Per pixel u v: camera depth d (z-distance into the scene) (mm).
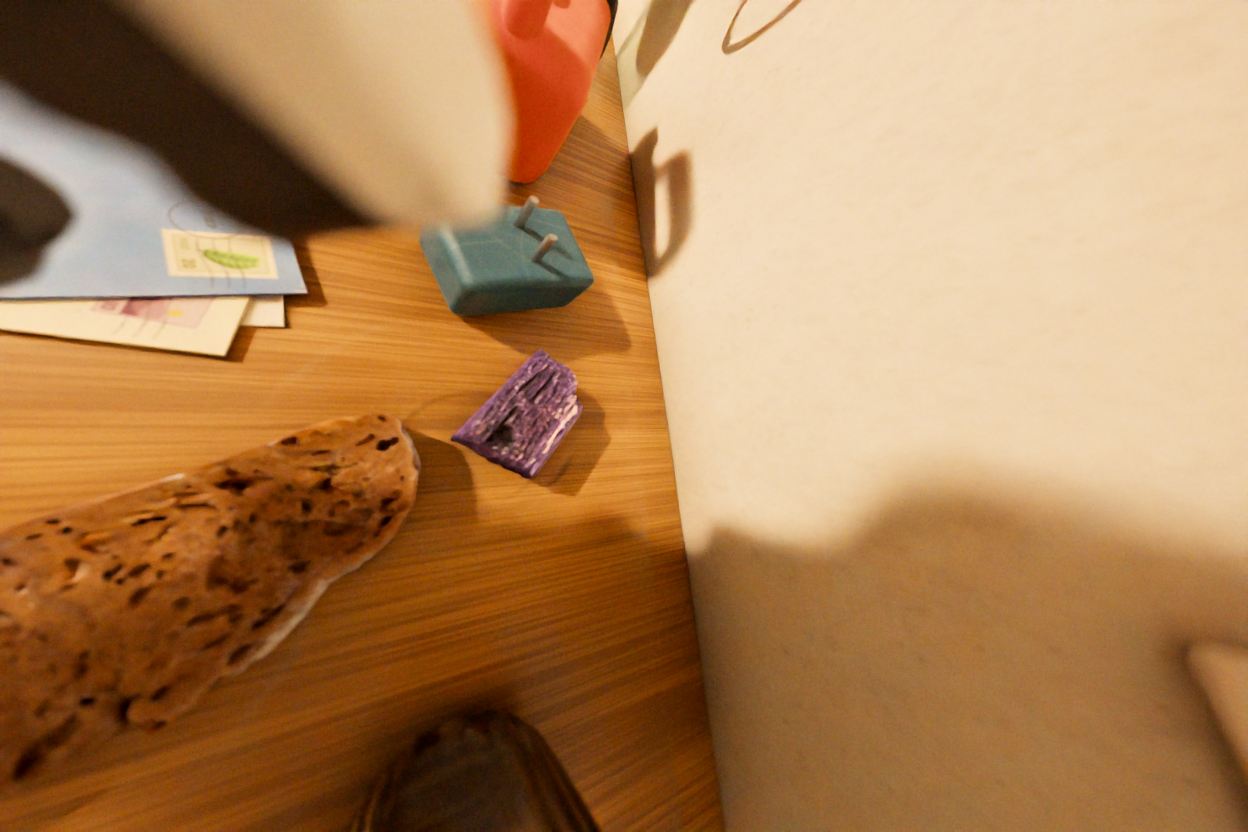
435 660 112
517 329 164
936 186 104
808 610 123
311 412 116
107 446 93
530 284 135
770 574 136
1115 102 79
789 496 132
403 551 117
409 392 133
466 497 131
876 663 105
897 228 111
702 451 170
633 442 176
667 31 229
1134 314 74
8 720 68
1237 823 61
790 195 144
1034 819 79
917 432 102
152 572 82
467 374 146
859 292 119
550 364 145
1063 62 86
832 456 121
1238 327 65
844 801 109
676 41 220
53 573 75
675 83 216
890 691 102
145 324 101
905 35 115
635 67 259
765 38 162
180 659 79
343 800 94
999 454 88
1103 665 73
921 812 94
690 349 183
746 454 149
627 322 199
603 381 178
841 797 109
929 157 106
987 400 91
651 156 231
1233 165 67
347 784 95
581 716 127
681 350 189
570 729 124
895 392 108
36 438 88
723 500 157
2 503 82
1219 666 60
